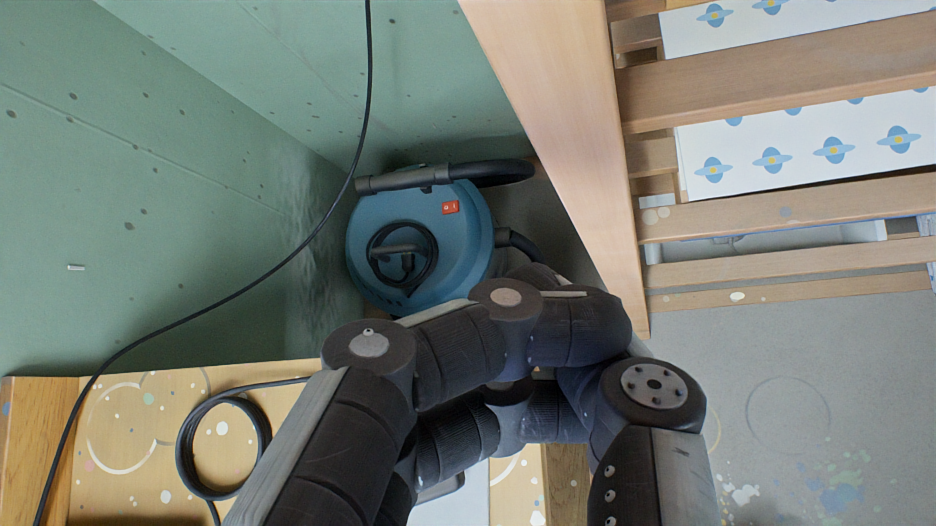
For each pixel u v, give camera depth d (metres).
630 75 0.370
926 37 0.331
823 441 1.373
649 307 1.329
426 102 1.333
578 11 0.181
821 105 0.639
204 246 1.126
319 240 1.531
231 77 1.189
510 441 0.190
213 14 0.997
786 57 0.348
